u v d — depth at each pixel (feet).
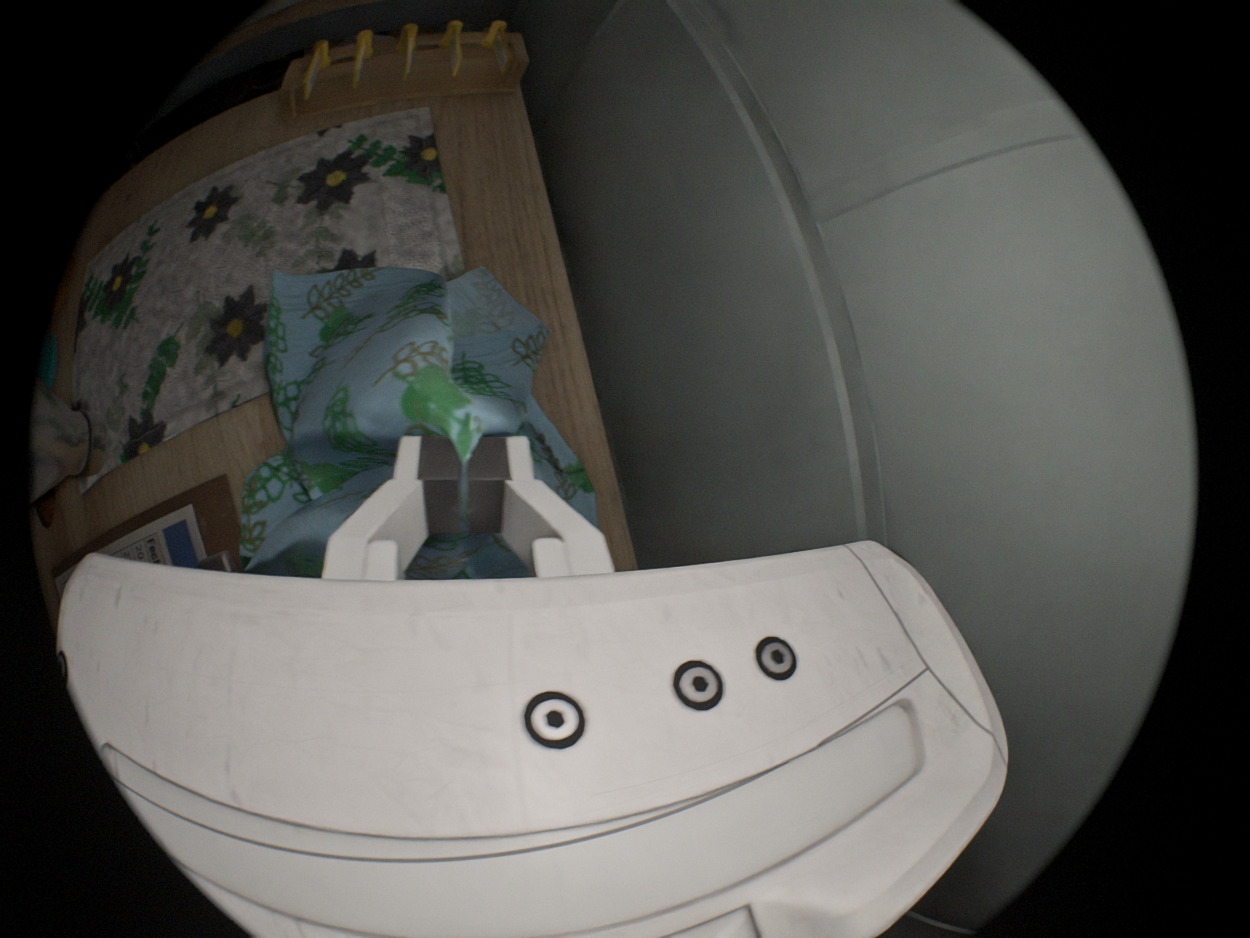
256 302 0.570
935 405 0.357
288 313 0.571
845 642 0.217
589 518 0.820
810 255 0.447
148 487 0.468
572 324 0.879
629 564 0.939
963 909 0.205
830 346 0.465
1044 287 0.201
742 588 0.233
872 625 0.230
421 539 0.303
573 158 0.826
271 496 0.529
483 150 0.773
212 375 0.535
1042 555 0.259
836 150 0.339
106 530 0.389
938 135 0.225
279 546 0.420
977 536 0.336
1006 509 0.298
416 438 0.305
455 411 0.327
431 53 0.560
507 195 0.806
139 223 0.347
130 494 0.438
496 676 0.166
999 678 0.305
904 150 0.271
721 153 0.485
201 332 0.513
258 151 0.512
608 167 0.726
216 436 0.556
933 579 0.396
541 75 0.813
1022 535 0.282
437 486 0.285
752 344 0.576
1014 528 0.291
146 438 0.455
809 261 0.451
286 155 0.546
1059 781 0.168
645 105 0.564
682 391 0.755
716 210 0.541
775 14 0.273
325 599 0.166
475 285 0.751
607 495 0.916
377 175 0.659
